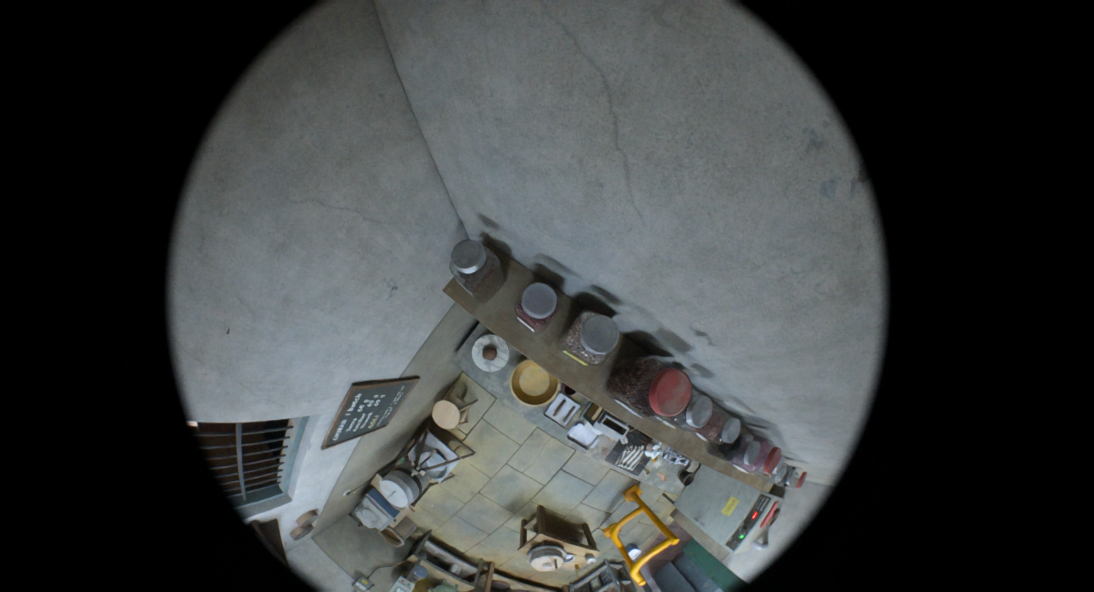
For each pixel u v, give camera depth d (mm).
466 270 470
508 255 717
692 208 178
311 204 236
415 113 299
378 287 542
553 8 63
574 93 151
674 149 140
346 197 303
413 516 1504
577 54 106
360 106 196
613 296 481
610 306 535
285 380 296
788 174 61
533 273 688
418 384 1245
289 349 299
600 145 194
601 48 90
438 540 1377
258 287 181
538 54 121
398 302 669
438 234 661
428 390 1499
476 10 76
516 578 1119
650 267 312
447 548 1295
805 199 57
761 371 244
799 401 160
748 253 153
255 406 180
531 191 351
